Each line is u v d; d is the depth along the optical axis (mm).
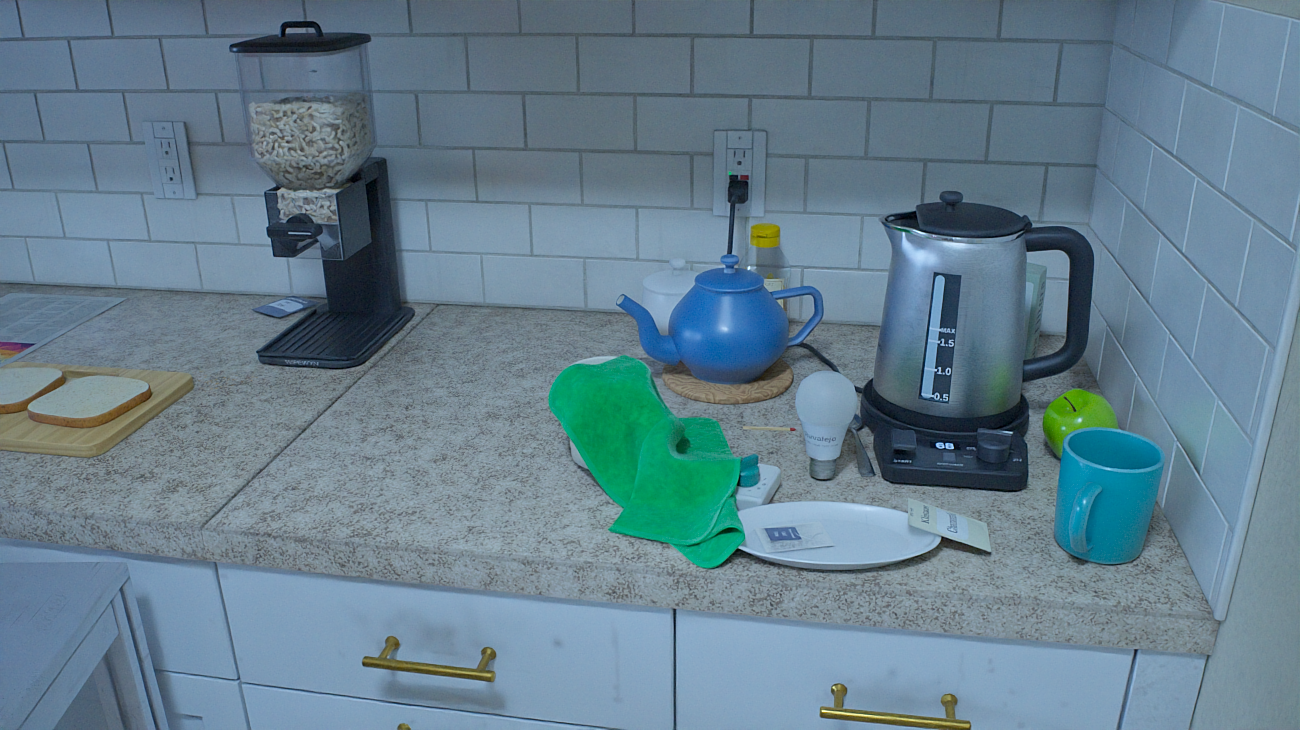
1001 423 1110
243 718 1087
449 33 1409
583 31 1376
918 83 1329
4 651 859
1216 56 905
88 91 1531
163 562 1025
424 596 981
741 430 1166
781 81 1357
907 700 932
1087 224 1359
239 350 1400
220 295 1611
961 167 1359
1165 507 981
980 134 1339
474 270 1532
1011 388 1103
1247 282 812
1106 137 1281
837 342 1405
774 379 1269
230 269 1601
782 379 1269
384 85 1450
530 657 986
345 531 979
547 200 1473
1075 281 1089
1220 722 828
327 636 1020
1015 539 954
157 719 1040
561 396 1053
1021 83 1307
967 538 930
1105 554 905
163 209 1582
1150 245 1077
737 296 1219
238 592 1019
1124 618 857
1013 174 1351
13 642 870
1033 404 1220
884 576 904
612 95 1403
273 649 1040
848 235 1418
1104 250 1265
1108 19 1262
